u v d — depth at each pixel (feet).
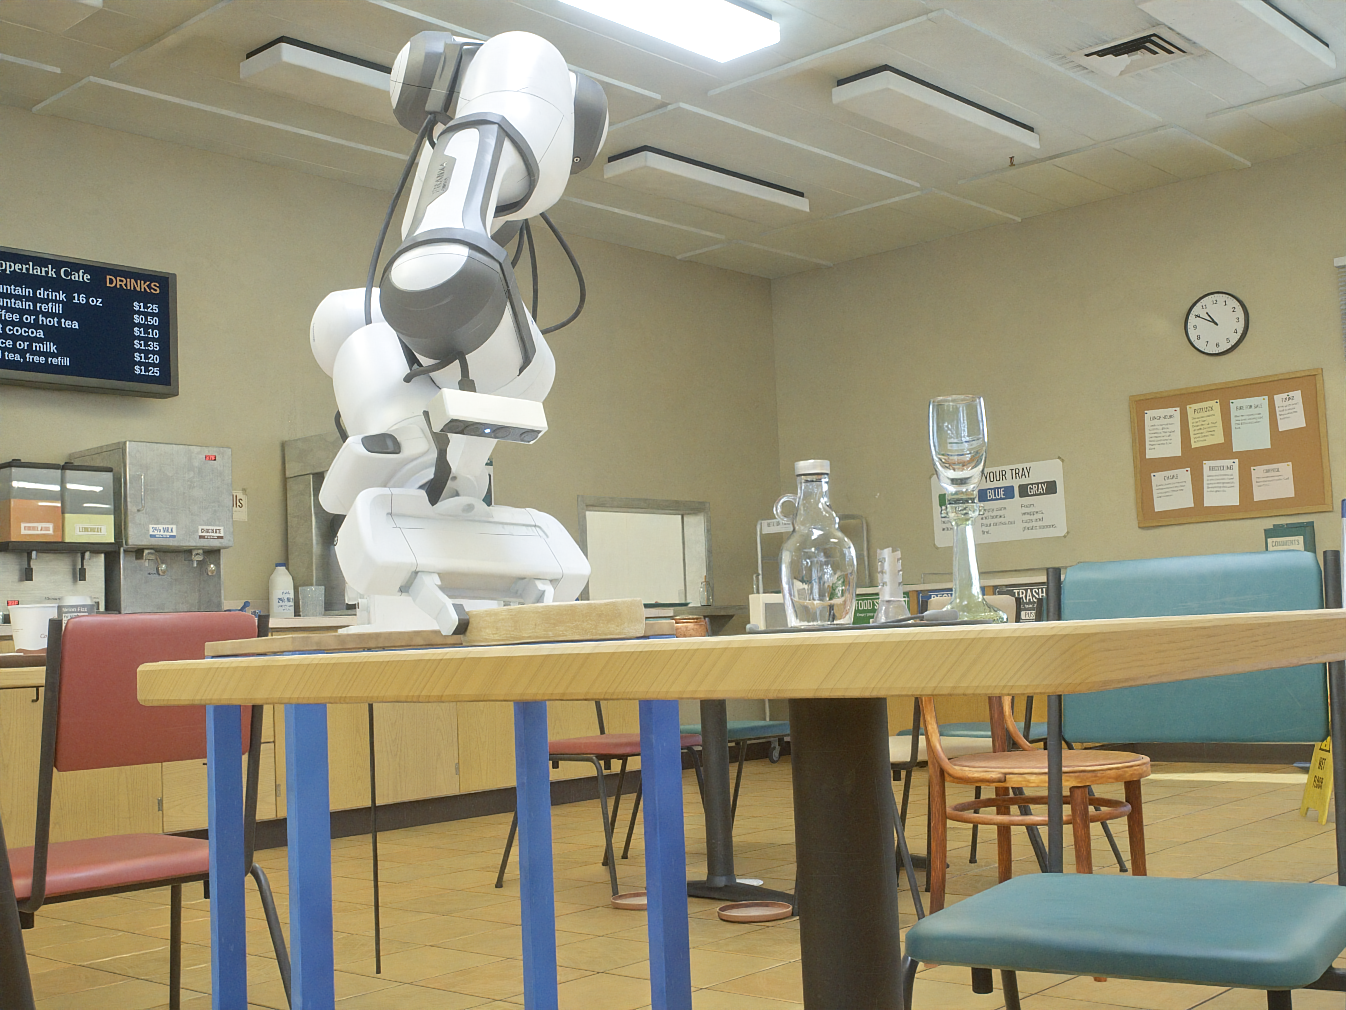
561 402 27.491
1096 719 6.304
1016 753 11.859
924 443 29.685
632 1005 10.470
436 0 17.695
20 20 17.733
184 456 19.979
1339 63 21.058
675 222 27.609
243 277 22.837
